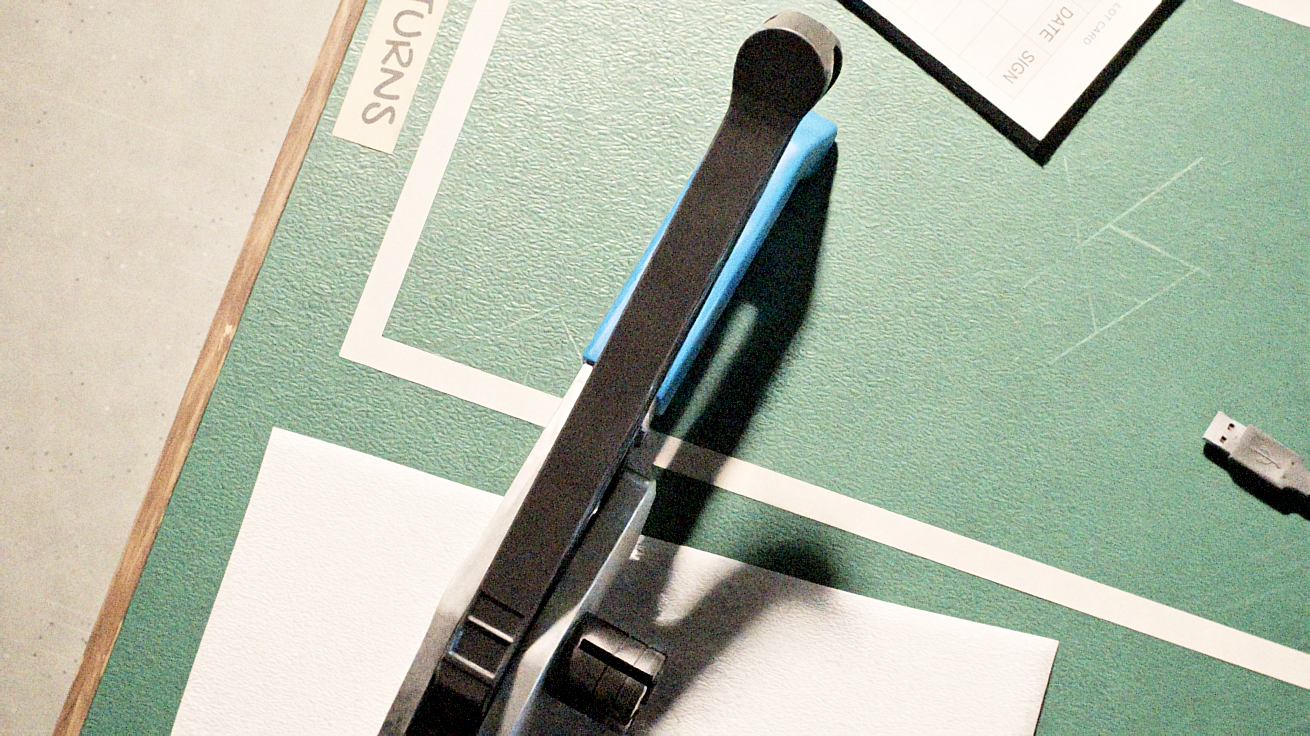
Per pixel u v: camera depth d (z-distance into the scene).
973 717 1.203
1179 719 1.206
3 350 2.003
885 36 1.267
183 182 2.030
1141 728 1.205
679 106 1.259
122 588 1.211
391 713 1.163
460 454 1.225
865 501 1.223
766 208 1.195
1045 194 1.253
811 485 1.224
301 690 1.202
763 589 1.211
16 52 2.049
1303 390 1.236
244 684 1.202
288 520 1.216
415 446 1.225
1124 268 1.246
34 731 1.948
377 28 1.264
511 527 1.142
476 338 1.236
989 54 1.257
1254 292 1.245
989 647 1.210
